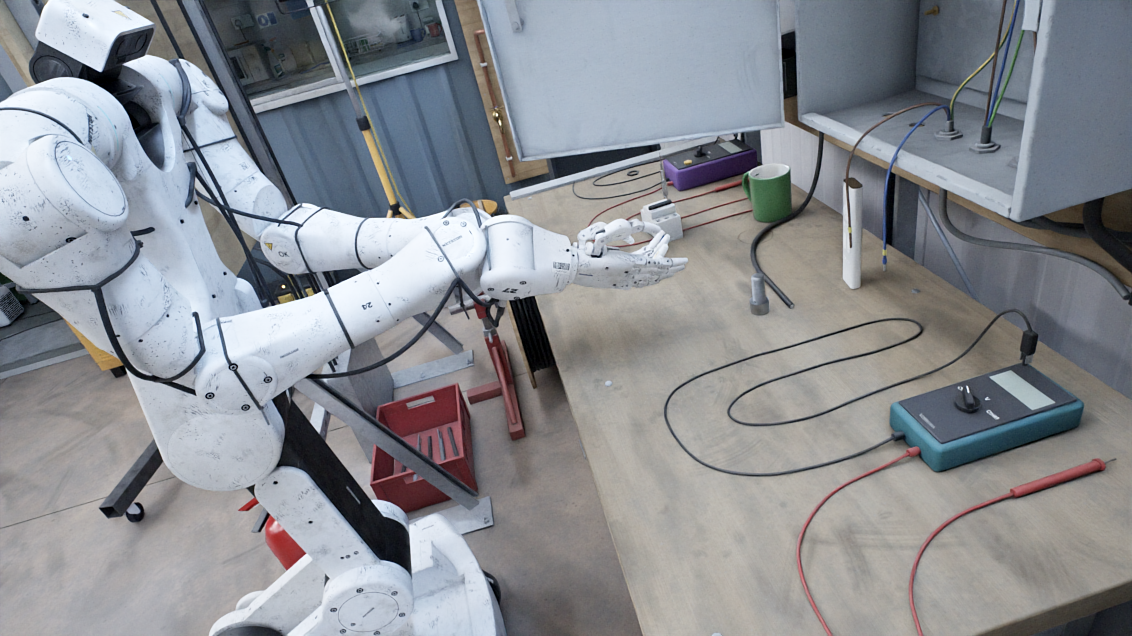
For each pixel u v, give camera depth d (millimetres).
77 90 659
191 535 2205
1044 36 519
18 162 545
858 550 654
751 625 613
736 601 636
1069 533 621
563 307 1183
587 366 1015
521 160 1070
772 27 884
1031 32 726
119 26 697
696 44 919
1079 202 605
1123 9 517
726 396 889
